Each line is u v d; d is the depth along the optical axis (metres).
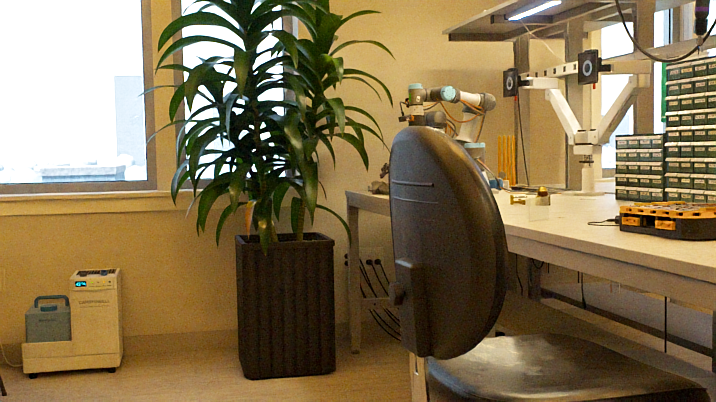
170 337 4.382
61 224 4.238
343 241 4.550
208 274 4.408
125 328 4.335
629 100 3.129
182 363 4.154
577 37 3.793
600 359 1.666
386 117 4.560
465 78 4.641
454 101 3.689
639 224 1.886
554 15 3.745
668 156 2.767
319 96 3.840
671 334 3.299
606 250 1.698
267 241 3.708
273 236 4.058
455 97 3.680
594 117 4.801
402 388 3.646
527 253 2.097
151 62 4.448
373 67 4.528
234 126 3.763
